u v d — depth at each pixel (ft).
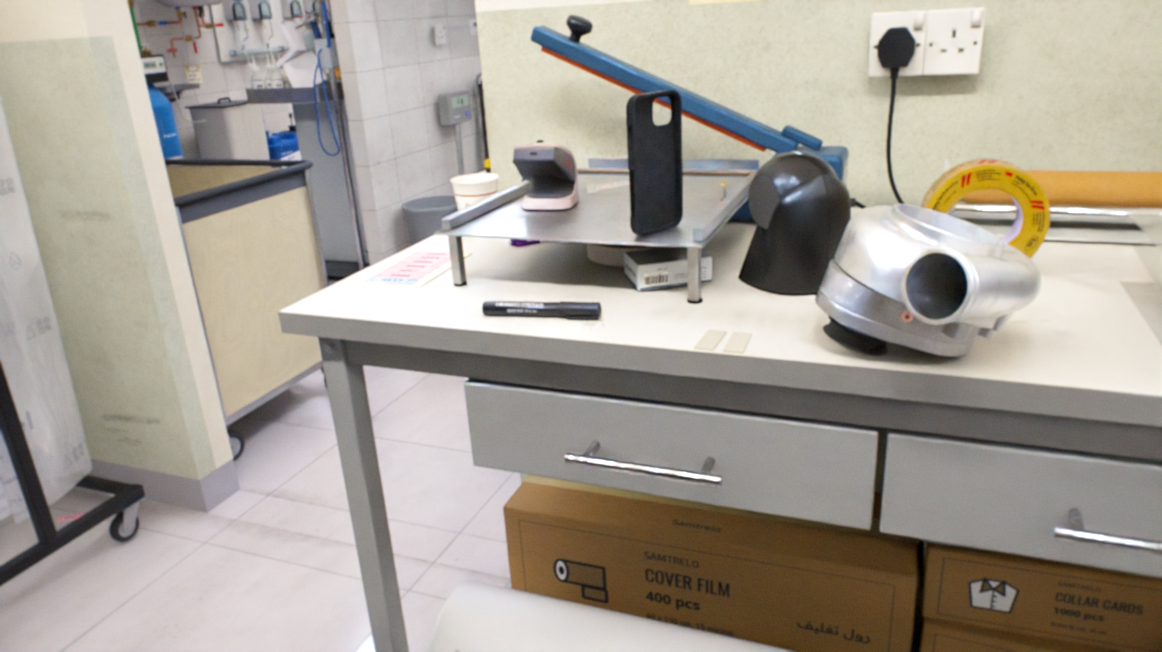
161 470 7.360
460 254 3.379
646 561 4.340
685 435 2.877
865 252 2.362
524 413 3.103
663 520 4.353
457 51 14.148
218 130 17.944
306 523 7.077
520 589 4.729
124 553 6.820
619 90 4.624
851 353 2.552
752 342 2.680
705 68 4.409
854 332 2.469
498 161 5.057
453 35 13.990
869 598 3.944
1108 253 3.328
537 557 4.599
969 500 2.578
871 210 2.480
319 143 13.245
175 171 9.362
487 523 6.920
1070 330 2.620
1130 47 3.692
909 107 4.108
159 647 5.747
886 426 2.604
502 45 4.788
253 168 8.927
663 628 3.807
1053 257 3.321
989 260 2.121
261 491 7.610
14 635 5.951
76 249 6.764
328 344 3.326
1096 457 2.408
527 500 4.608
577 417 3.020
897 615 3.922
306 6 21.558
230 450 7.512
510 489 7.394
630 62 4.547
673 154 3.110
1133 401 2.212
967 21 3.788
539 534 4.536
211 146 18.179
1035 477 2.477
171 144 16.988
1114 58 3.728
